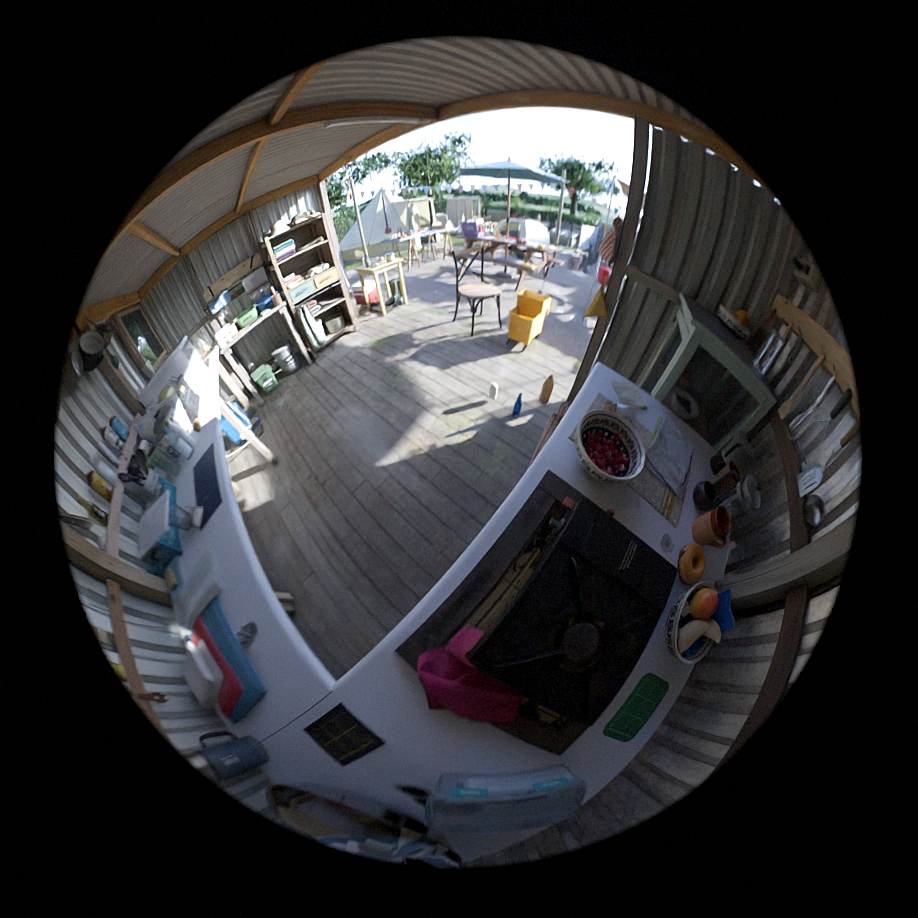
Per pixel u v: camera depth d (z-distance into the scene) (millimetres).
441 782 149
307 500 1468
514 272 3747
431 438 1699
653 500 466
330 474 1574
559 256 5035
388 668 322
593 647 249
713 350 384
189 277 744
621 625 263
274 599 390
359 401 1942
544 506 468
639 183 320
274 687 248
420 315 2732
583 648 251
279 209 1106
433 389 1963
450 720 258
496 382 1981
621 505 474
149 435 464
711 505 384
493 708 253
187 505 491
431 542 1317
